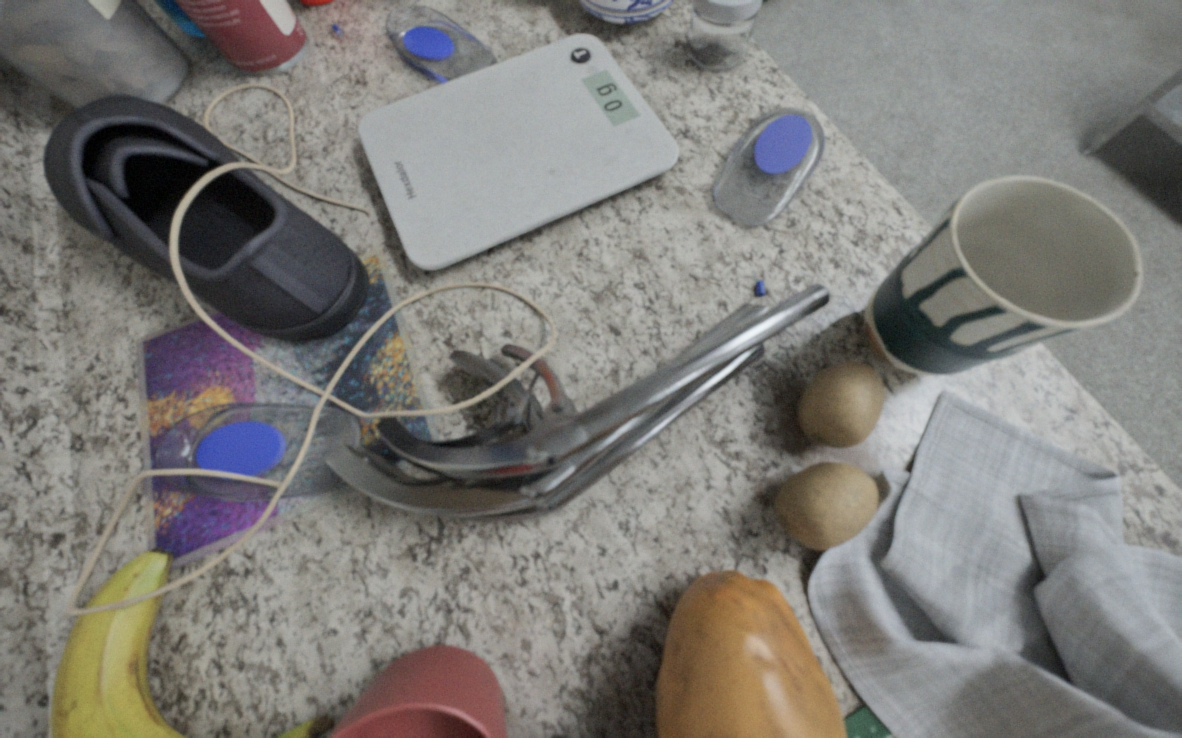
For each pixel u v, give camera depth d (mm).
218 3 324
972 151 1474
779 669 158
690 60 366
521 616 227
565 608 227
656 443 255
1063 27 1667
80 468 262
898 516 229
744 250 299
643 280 294
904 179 1442
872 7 1742
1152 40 1627
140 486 257
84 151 312
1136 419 1147
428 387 272
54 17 298
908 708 204
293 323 261
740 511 241
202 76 379
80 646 203
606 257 301
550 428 187
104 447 266
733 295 288
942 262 187
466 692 173
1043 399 257
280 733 212
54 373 280
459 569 235
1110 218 183
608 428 186
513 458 184
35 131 354
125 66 348
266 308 247
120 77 339
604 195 300
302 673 221
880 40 1675
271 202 249
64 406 275
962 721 196
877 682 205
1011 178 192
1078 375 1193
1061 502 222
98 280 308
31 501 243
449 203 299
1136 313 1251
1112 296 179
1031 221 205
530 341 281
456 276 300
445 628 226
